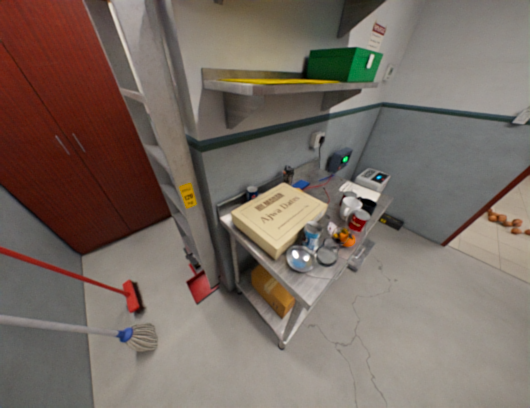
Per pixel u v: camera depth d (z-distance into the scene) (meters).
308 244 0.666
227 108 0.601
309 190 1.051
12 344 0.686
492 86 1.204
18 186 1.122
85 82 1.103
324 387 0.969
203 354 1.070
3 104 0.946
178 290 1.377
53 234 1.357
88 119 1.190
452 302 1.353
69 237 1.442
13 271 0.858
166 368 1.016
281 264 0.638
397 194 1.917
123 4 0.374
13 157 1.053
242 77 0.582
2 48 0.869
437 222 1.752
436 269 1.582
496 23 1.101
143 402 0.911
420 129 1.565
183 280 1.443
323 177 1.189
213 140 0.631
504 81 1.163
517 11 1.037
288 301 0.960
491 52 1.154
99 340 1.114
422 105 1.494
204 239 0.923
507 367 1.055
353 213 0.791
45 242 1.212
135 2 0.384
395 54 1.346
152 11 0.423
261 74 0.625
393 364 1.053
